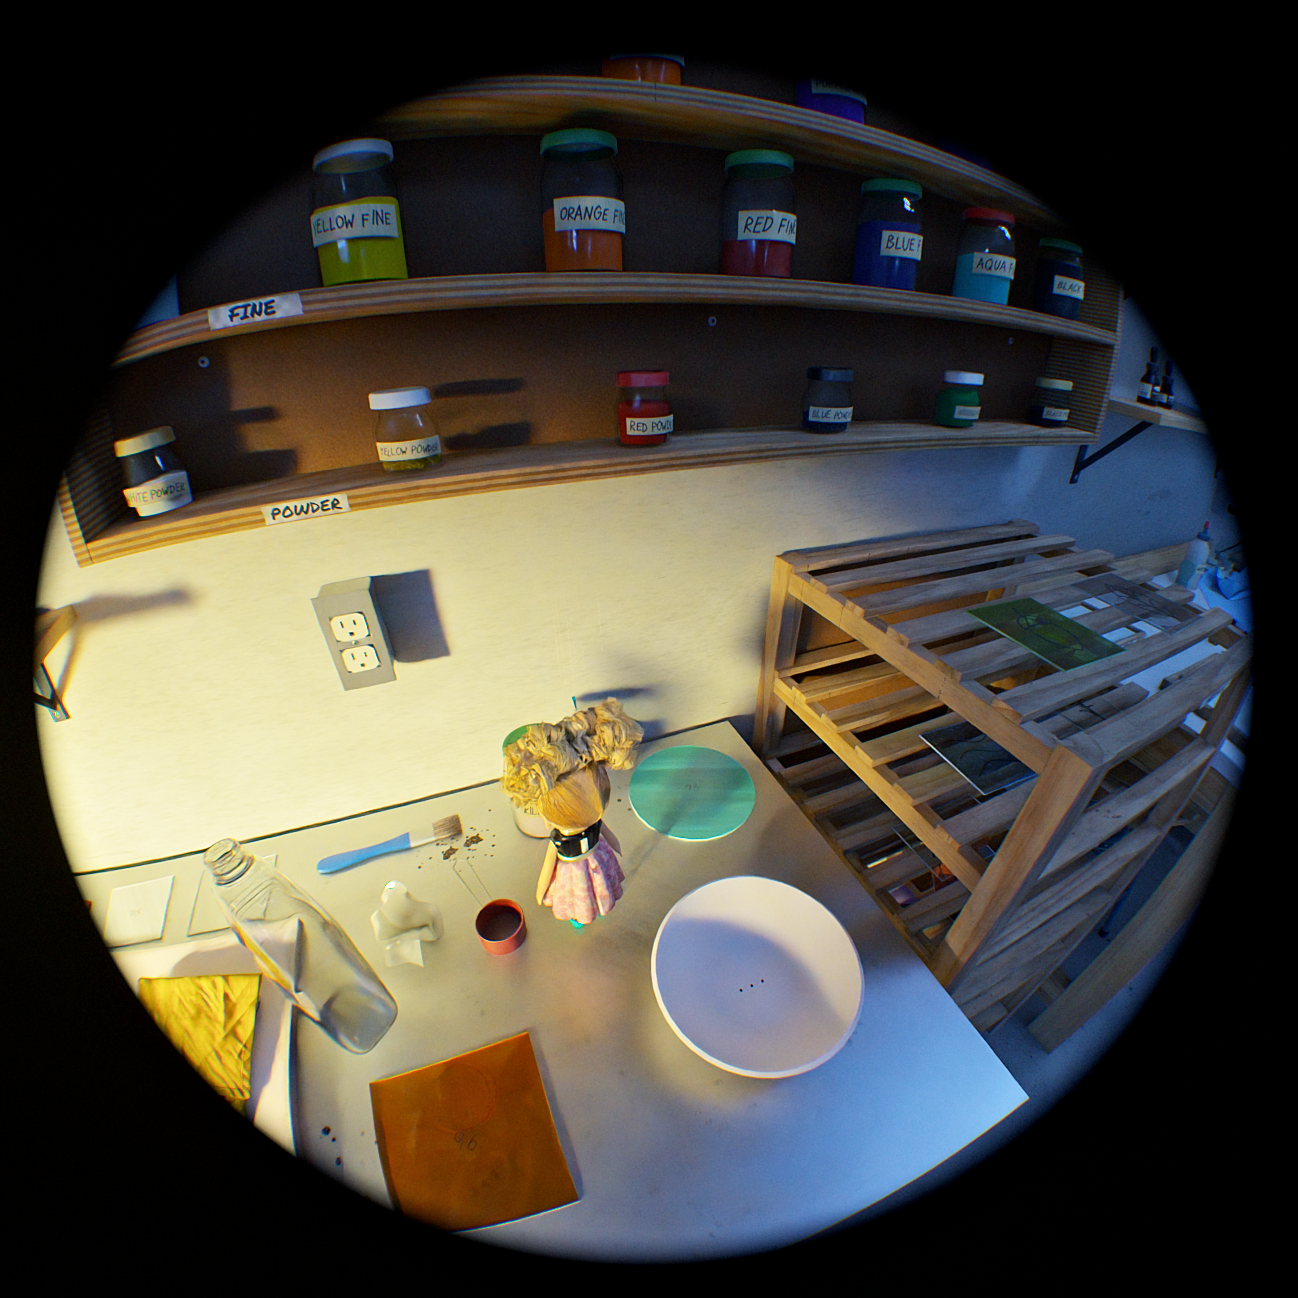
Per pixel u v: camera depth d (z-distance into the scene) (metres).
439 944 0.544
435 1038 0.461
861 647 0.834
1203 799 0.686
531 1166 0.373
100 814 0.563
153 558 0.465
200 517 0.376
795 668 0.788
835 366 0.619
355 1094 0.412
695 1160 0.378
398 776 0.703
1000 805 0.550
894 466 0.736
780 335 0.577
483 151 0.395
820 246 0.537
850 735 0.675
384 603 0.580
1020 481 0.848
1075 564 0.696
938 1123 0.383
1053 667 0.927
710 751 0.792
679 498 0.644
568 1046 0.459
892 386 0.661
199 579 0.493
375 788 0.699
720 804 0.704
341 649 0.541
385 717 0.651
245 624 0.533
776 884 0.545
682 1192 0.357
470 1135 0.392
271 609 0.536
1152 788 0.552
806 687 0.745
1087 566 0.711
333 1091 0.412
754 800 0.709
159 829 0.607
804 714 0.740
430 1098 0.415
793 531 0.731
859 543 0.786
